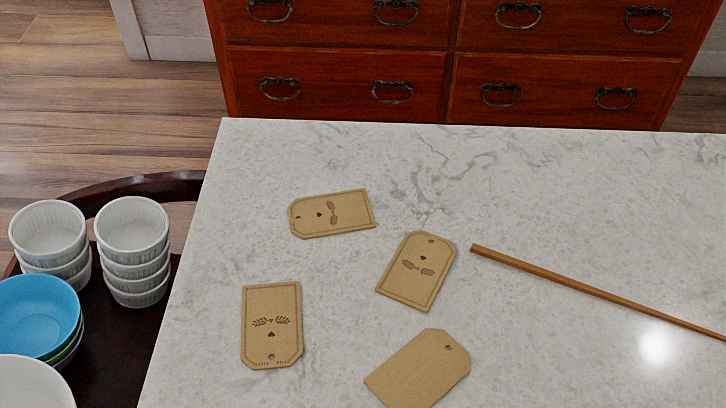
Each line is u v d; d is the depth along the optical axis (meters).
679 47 1.563
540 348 0.494
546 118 1.763
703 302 0.521
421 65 1.646
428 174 0.618
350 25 1.563
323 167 0.624
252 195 0.600
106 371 0.813
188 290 0.530
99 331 0.845
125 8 2.089
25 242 0.822
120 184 0.808
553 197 0.598
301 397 0.468
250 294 0.524
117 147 1.957
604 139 0.650
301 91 1.734
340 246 0.560
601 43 1.566
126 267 0.781
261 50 1.635
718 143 0.646
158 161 1.916
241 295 0.527
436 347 0.491
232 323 0.509
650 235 0.568
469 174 0.618
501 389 0.472
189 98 2.111
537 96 1.705
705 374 0.479
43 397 0.663
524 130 0.659
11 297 0.781
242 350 0.491
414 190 0.604
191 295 0.527
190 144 1.965
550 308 0.518
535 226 0.575
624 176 0.616
